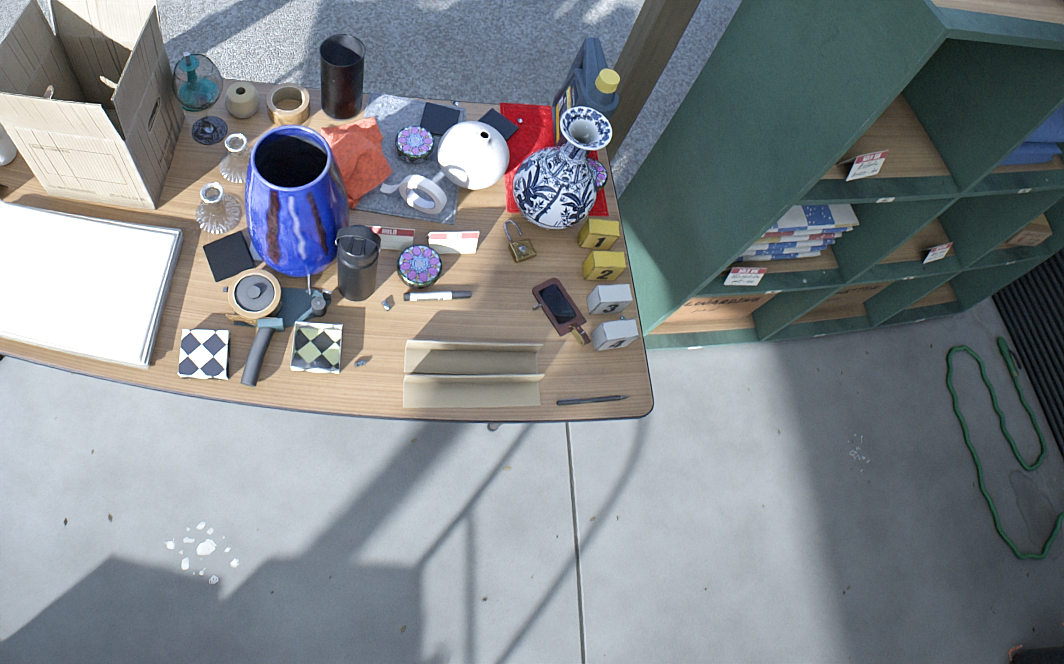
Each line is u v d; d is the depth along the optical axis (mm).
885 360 1611
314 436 1421
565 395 951
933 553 1094
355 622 1055
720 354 1662
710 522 1259
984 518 1141
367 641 1021
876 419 1453
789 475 1345
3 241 1017
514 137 1405
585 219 1248
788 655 950
